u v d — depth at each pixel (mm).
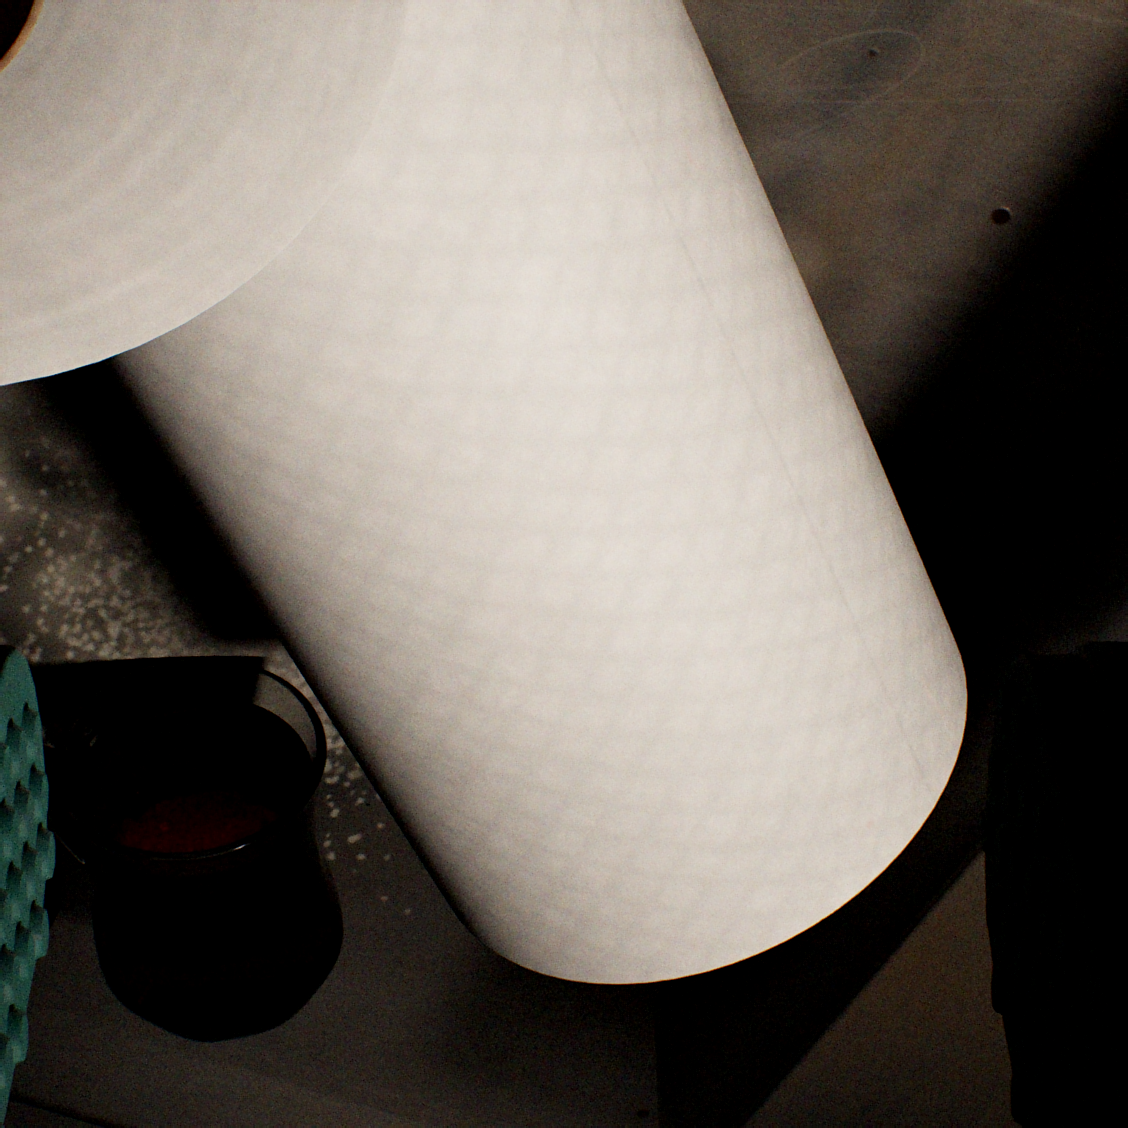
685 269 491
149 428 516
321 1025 778
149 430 519
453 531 495
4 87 311
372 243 456
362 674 531
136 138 316
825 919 680
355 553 503
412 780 554
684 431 500
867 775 561
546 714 525
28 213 323
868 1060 653
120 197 321
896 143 589
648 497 501
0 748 144
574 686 520
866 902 663
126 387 507
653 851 549
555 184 465
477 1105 802
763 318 513
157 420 506
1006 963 153
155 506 655
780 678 536
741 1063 696
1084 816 138
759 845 554
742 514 516
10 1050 145
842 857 565
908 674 567
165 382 489
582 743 530
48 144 317
